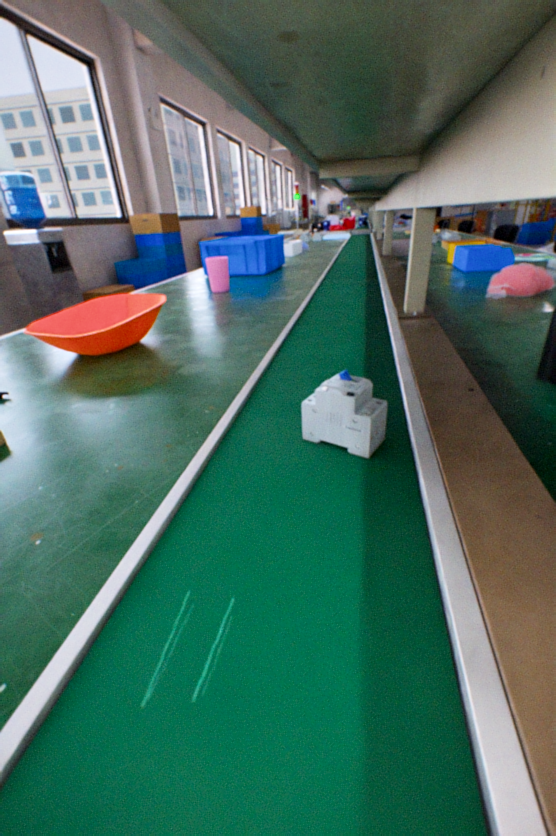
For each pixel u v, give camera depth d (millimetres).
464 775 171
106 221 4964
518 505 302
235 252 1670
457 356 609
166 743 187
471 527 284
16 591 271
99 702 205
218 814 165
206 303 1182
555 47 212
